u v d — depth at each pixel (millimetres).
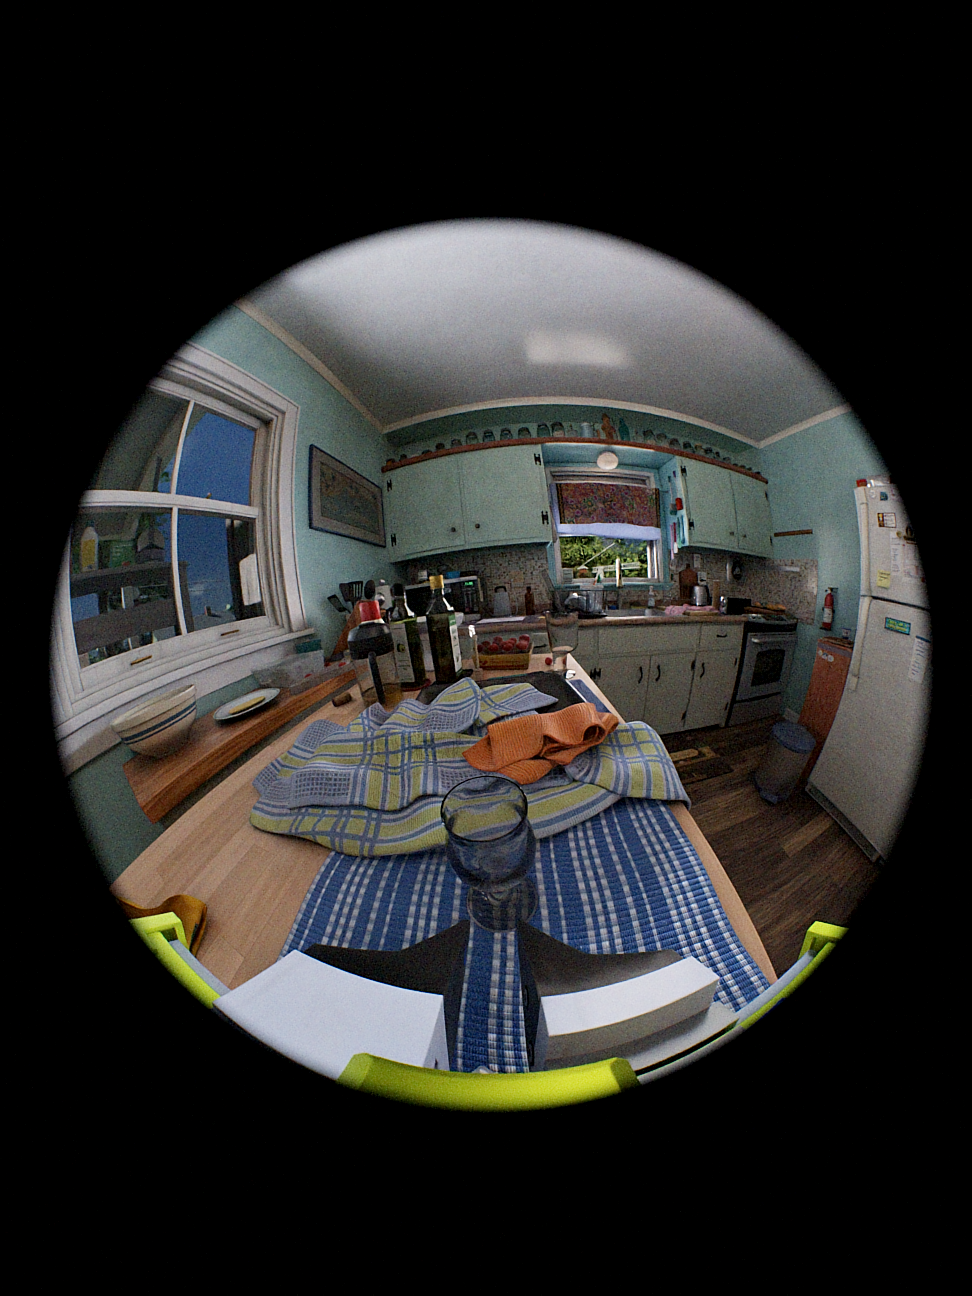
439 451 1338
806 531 800
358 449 1093
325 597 998
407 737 278
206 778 230
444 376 887
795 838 452
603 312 360
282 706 448
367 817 194
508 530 1499
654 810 178
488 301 370
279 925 83
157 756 192
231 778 238
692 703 1421
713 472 1133
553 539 1511
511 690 426
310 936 83
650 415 1134
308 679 591
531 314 445
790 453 631
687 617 1252
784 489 867
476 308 410
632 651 1367
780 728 766
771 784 734
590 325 464
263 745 390
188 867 84
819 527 666
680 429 1190
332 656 958
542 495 1411
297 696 504
